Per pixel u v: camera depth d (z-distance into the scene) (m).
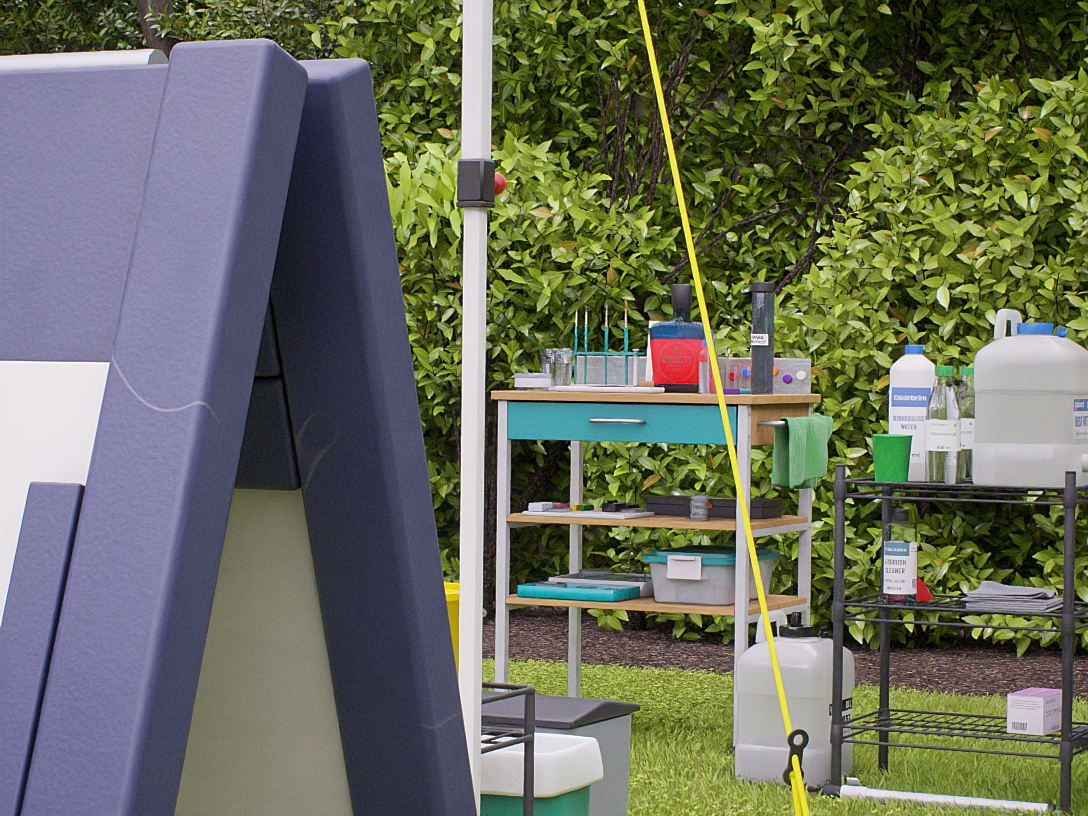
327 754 0.709
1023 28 7.918
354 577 0.680
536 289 7.764
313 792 0.715
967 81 7.734
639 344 8.046
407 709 0.686
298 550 0.692
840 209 7.534
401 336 0.668
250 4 9.043
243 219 0.601
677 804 4.792
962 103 7.625
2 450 0.615
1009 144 7.382
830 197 8.126
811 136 8.134
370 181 0.652
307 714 0.708
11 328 0.632
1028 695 4.987
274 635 0.704
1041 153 7.279
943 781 5.125
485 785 3.506
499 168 7.944
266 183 0.609
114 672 0.576
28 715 0.582
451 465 8.362
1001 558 7.950
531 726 3.391
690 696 6.307
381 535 0.672
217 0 8.533
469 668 2.987
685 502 5.834
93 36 9.138
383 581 0.676
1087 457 4.962
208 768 0.728
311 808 0.717
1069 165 7.558
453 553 8.673
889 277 7.439
